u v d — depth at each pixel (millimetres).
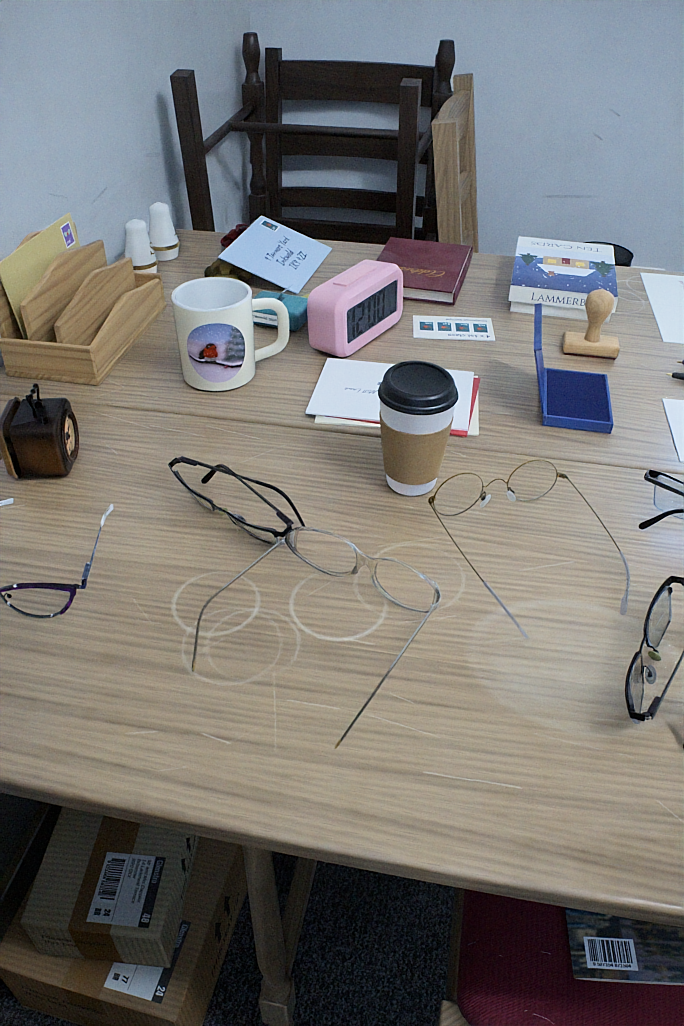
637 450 752
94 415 795
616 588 609
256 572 621
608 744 500
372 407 796
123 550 640
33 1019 1016
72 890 920
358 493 699
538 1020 620
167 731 507
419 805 468
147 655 556
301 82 1612
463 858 442
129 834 976
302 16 1573
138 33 1136
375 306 901
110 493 697
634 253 1737
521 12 1491
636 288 1045
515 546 646
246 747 498
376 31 1564
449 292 986
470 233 1514
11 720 512
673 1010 617
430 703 525
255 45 1485
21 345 825
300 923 951
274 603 595
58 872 936
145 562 629
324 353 897
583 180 1664
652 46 1481
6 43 841
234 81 1560
